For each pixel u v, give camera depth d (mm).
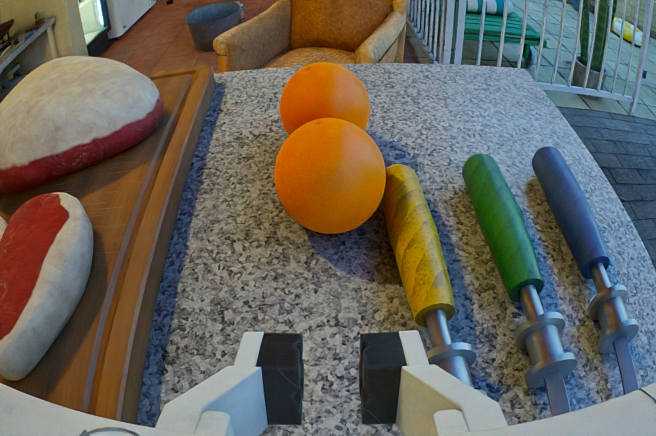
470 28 2236
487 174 319
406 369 92
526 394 226
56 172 339
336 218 287
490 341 255
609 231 314
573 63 2048
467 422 72
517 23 2374
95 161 355
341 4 1602
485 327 263
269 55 1738
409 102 460
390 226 300
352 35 1654
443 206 343
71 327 241
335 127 285
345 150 275
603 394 215
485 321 266
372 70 519
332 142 276
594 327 252
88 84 345
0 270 233
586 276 275
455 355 220
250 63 1634
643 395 58
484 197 308
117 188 338
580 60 2346
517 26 2328
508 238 276
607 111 2228
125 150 377
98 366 225
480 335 259
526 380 219
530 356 228
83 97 335
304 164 276
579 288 277
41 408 59
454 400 79
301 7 1706
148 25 3586
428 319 248
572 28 3406
